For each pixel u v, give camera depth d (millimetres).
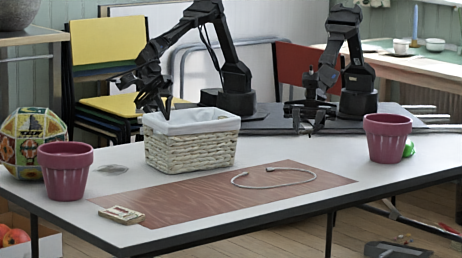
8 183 2695
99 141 5246
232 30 5535
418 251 4395
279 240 4512
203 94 3535
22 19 4463
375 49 5046
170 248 2381
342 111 3462
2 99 4946
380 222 4781
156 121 2811
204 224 2421
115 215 2433
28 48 5060
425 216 4880
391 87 5707
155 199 2597
